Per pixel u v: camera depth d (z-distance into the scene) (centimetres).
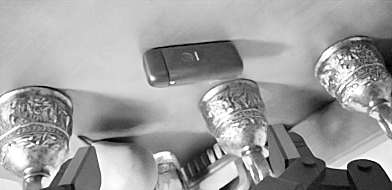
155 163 42.9
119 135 43.8
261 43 38.9
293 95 47.5
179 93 41.2
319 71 43.8
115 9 31.2
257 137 39.6
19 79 33.8
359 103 40.4
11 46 31.1
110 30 32.6
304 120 52.0
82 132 41.6
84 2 29.9
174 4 32.4
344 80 40.9
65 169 18.2
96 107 39.2
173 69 33.4
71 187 16.2
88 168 18.2
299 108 50.1
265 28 37.5
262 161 37.7
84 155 18.4
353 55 40.8
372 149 50.4
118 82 37.5
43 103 34.1
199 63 34.3
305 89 47.2
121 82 37.6
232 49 36.0
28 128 32.6
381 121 40.5
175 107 42.8
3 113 33.6
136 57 35.7
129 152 41.3
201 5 33.3
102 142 42.4
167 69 33.3
